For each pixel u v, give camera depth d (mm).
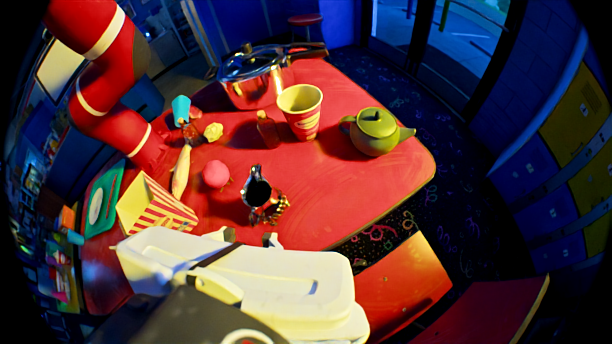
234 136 452
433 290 420
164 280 73
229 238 173
